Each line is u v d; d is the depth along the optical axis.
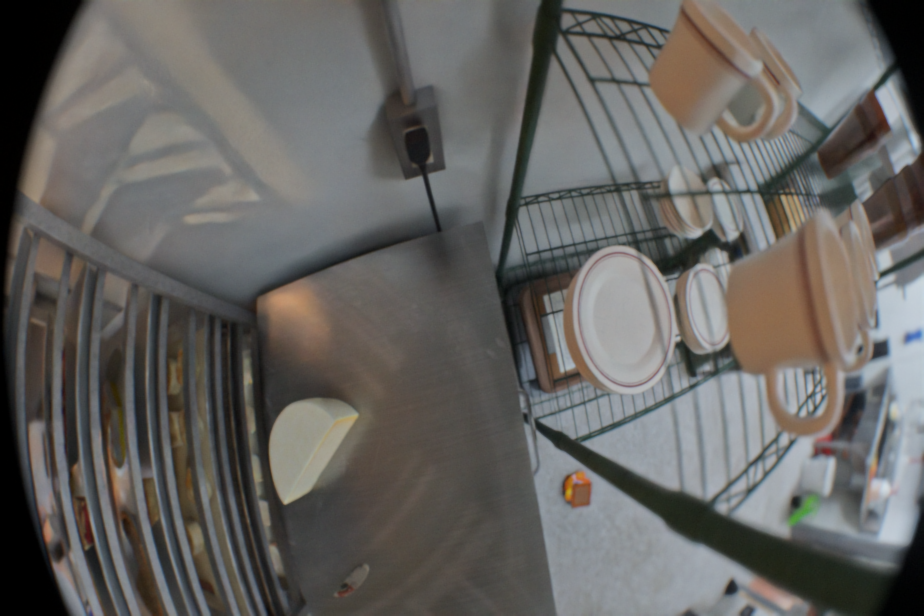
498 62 0.299
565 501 1.331
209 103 0.187
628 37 0.263
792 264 0.089
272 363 0.515
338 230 0.544
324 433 0.398
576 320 0.443
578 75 0.329
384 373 0.513
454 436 0.494
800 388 1.375
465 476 0.481
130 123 0.112
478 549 0.456
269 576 0.409
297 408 0.405
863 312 0.063
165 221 0.276
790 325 0.093
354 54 0.238
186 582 0.197
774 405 0.113
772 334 0.109
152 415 0.238
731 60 0.103
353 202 0.482
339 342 0.523
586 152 0.503
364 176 0.431
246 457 0.458
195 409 0.340
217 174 0.281
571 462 1.368
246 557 0.360
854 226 0.072
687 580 1.186
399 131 0.321
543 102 0.372
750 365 0.134
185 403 0.328
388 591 0.437
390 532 0.461
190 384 0.338
